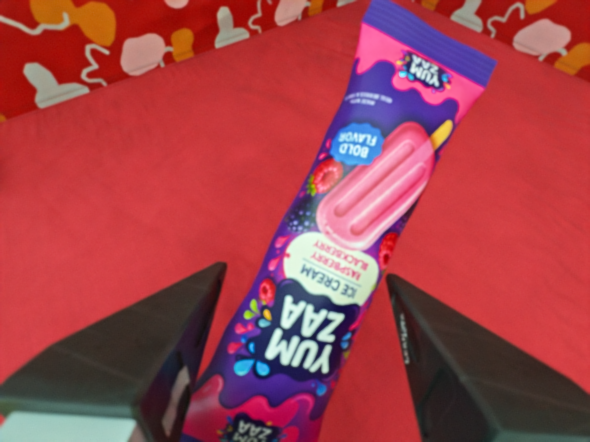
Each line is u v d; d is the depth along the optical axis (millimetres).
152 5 358
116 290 234
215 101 373
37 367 51
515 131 341
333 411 189
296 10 483
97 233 264
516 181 298
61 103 370
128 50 377
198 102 371
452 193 290
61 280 239
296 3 474
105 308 226
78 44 341
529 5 406
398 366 204
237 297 231
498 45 452
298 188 293
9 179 300
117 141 331
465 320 77
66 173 304
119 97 377
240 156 318
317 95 380
